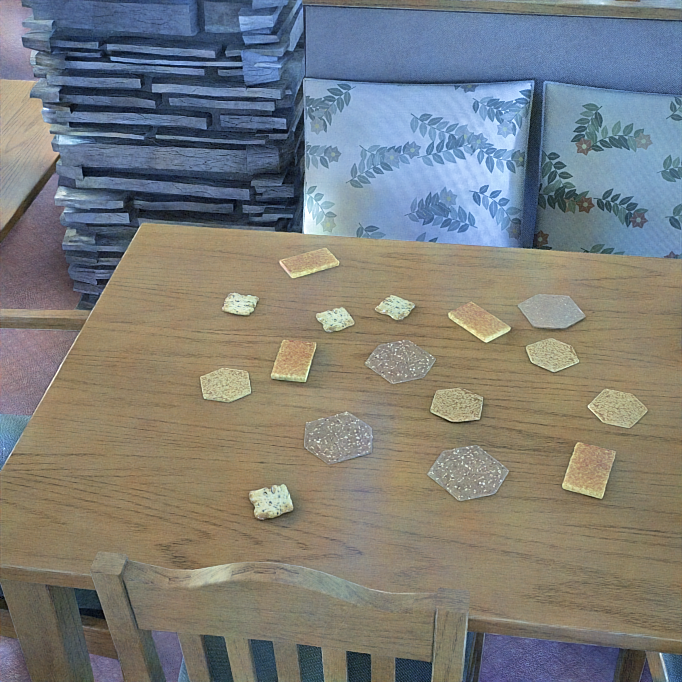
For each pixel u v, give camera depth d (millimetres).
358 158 1984
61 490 1245
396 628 1012
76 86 2177
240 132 2182
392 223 1982
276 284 1582
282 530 1191
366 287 1573
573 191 1943
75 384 1400
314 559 1157
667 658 1418
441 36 1991
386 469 1267
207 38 2075
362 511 1213
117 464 1279
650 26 1929
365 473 1262
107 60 2123
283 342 1457
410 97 1983
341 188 1997
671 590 1118
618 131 1925
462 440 1306
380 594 1006
